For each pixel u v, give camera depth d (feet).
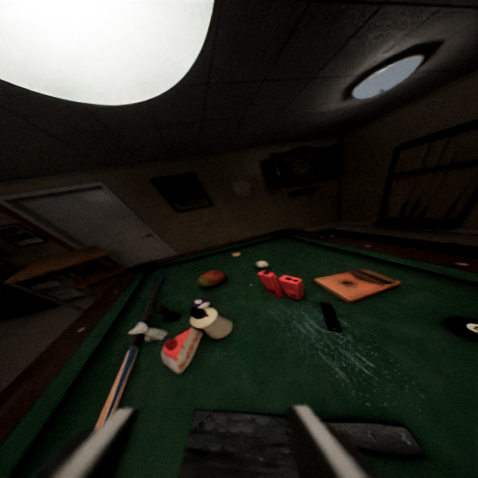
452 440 0.570
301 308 1.343
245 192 6.751
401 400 0.694
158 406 0.846
